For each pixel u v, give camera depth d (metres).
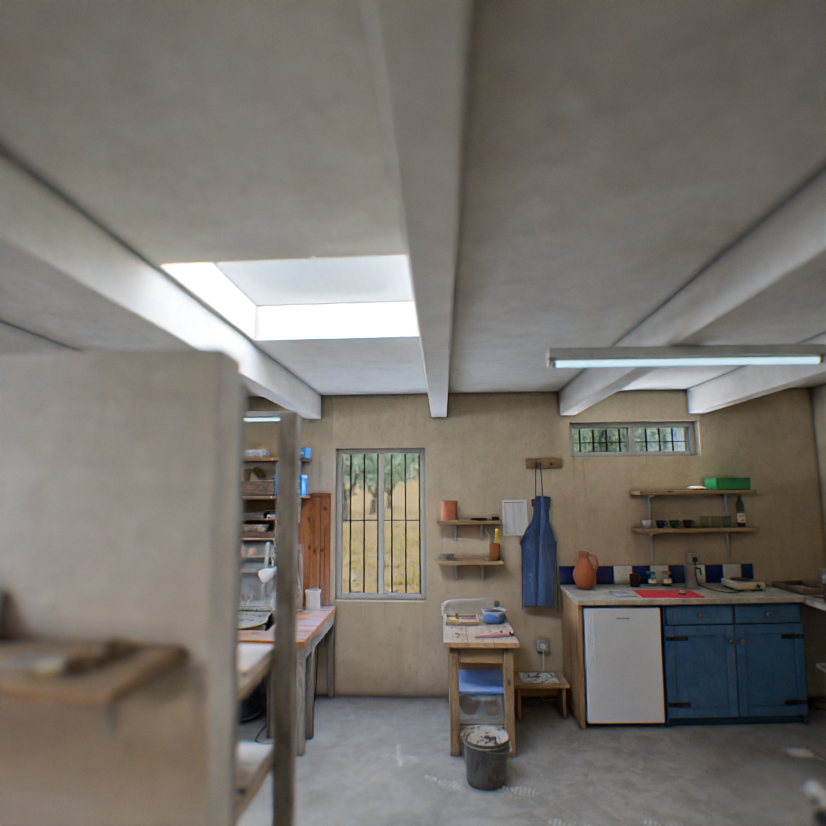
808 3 0.843
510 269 1.975
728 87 1.046
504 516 4.394
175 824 0.960
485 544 4.373
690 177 1.370
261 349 3.090
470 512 4.417
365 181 1.396
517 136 1.214
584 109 1.122
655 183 1.402
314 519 4.477
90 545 1.046
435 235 1.266
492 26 0.912
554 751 3.293
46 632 1.026
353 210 1.545
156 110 1.110
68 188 1.394
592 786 2.879
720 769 2.998
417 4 0.644
